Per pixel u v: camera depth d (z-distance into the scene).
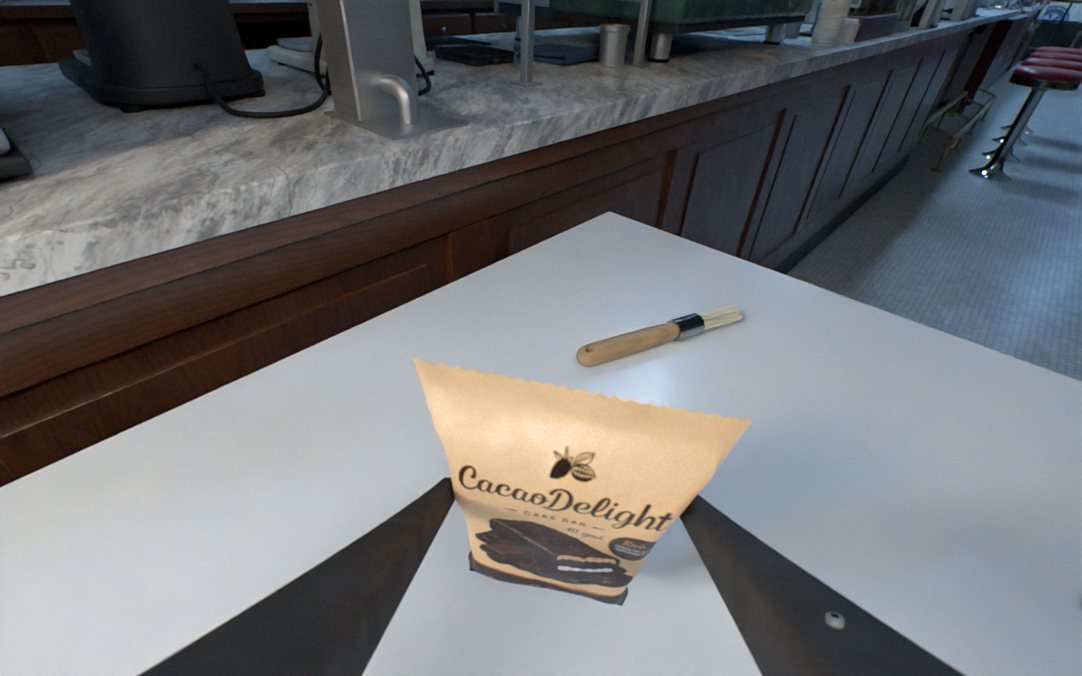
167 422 0.384
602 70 0.997
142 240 0.395
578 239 0.671
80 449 0.447
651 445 0.119
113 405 0.451
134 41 0.578
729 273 0.609
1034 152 4.106
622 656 0.264
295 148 0.520
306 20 2.464
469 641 0.268
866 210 2.929
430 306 0.527
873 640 0.077
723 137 1.166
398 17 0.586
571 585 0.201
